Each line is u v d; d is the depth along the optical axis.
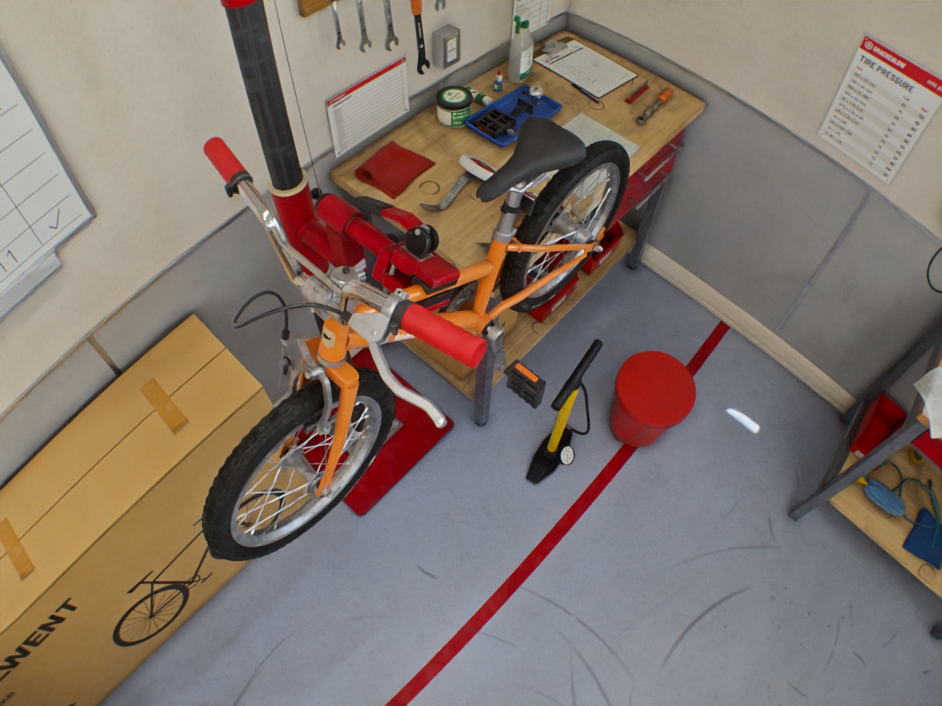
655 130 1.802
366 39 1.371
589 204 1.632
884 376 2.015
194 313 1.601
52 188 1.013
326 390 0.937
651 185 2.043
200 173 1.330
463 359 0.654
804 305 2.174
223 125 1.293
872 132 1.512
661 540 2.083
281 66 1.309
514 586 2.005
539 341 2.473
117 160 1.120
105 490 1.315
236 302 1.716
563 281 1.567
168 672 1.803
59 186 1.024
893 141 1.475
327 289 0.810
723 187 2.110
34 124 0.898
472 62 1.840
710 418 2.317
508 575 2.024
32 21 0.792
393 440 2.245
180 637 1.869
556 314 2.323
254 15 0.854
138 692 1.756
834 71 1.481
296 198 1.215
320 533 2.080
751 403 2.350
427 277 1.025
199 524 1.604
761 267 2.223
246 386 1.461
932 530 1.834
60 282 1.176
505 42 1.900
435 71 1.744
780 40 1.544
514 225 1.268
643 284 2.623
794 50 1.533
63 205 1.059
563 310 2.333
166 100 1.125
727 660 1.862
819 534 2.077
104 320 1.345
